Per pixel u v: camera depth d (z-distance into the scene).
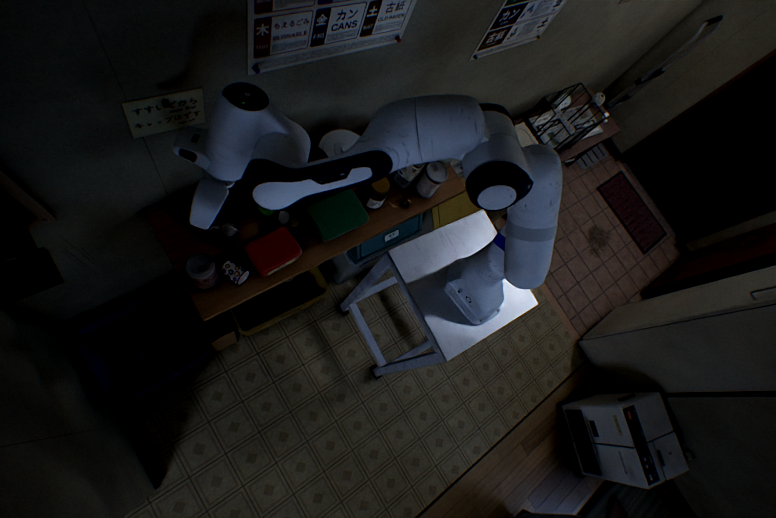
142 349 1.568
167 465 1.560
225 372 1.728
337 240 1.200
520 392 2.164
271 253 1.056
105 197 0.928
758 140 2.376
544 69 1.796
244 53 0.777
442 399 2.009
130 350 1.583
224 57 0.759
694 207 2.823
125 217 1.042
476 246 1.330
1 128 0.642
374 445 1.835
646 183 3.008
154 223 1.046
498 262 1.054
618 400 1.941
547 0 1.245
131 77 0.688
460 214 1.836
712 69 2.342
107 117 0.734
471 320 1.228
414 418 1.934
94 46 0.607
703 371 1.815
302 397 1.799
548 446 2.119
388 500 1.782
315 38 0.843
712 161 2.610
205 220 0.759
